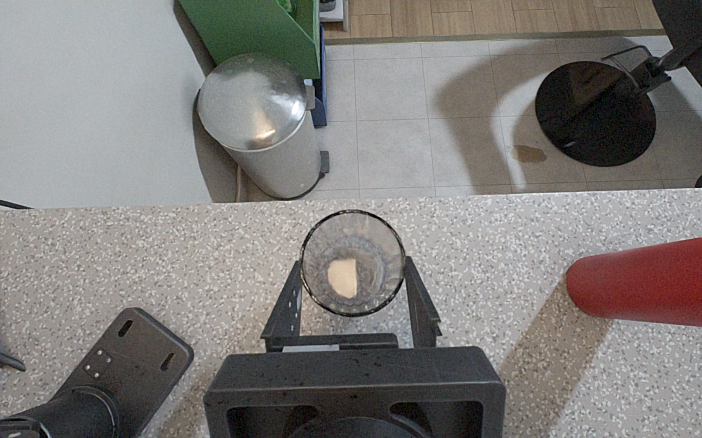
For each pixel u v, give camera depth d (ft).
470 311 0.918
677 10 2.526
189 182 2.710
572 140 4.259
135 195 2.018
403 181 4.167
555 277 0.939
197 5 2.501
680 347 0.891
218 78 2.701
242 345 0.900
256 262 0.955
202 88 2.731
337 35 4.717
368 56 4.627
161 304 0.928
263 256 0.959
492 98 4.451
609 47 4.639
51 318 0.920
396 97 4.464
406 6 4.835
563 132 4.287
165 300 0.930
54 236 0.978
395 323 0.911
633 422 0.848
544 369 0.880
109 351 0.866
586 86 4.453
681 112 4.382
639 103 4.385
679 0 2.504
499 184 4.149
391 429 0.338
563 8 4.809
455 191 4.130
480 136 4.314
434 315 0.447
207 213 0.992
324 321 0.914
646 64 3.560
